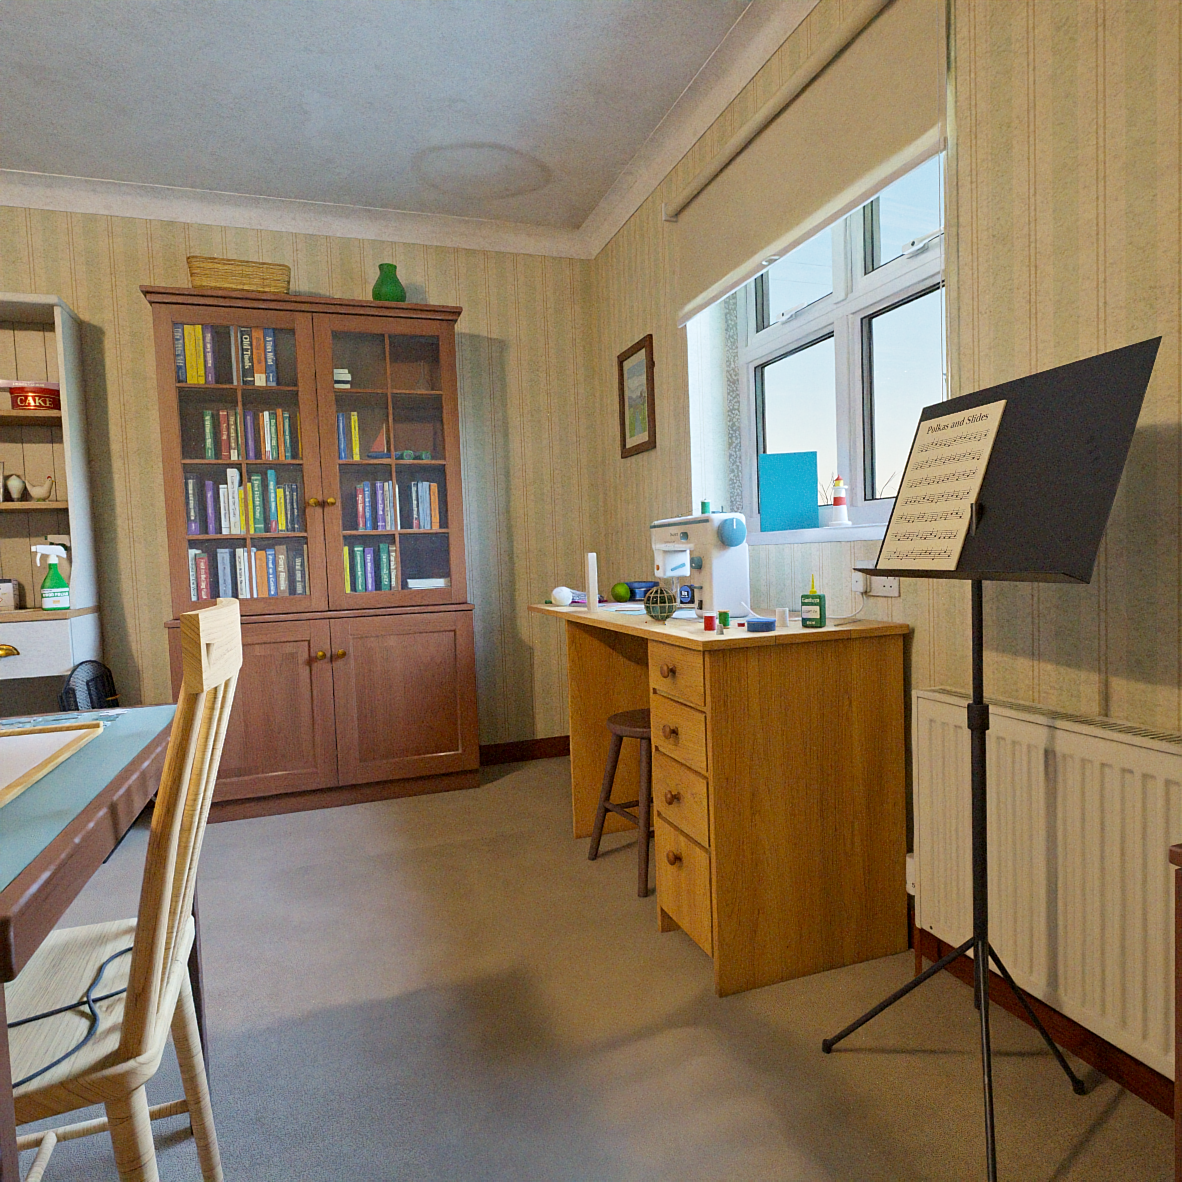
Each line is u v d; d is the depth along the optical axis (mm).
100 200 2938
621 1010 1599
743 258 2324
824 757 1692
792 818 1671
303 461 2942
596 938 1902
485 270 3440
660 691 1859
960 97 1550
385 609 3003
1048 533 1073
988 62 1483
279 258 3165
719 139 2454
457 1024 1572
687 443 2782
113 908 2176
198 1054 1111
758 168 2228
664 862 1856
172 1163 1233
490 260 3446
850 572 1955
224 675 853
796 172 2051
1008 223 1460
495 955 1839
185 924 1044
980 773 1231
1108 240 1280
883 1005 1363
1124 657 1292
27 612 2590
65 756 934
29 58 2184
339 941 1936
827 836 1702
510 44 2203
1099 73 1279
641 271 3086
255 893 2239
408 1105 1344
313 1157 1234
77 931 1071
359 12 2052
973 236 1538
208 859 2515
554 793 3070
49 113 2448
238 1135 1289
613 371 3435
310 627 2920
